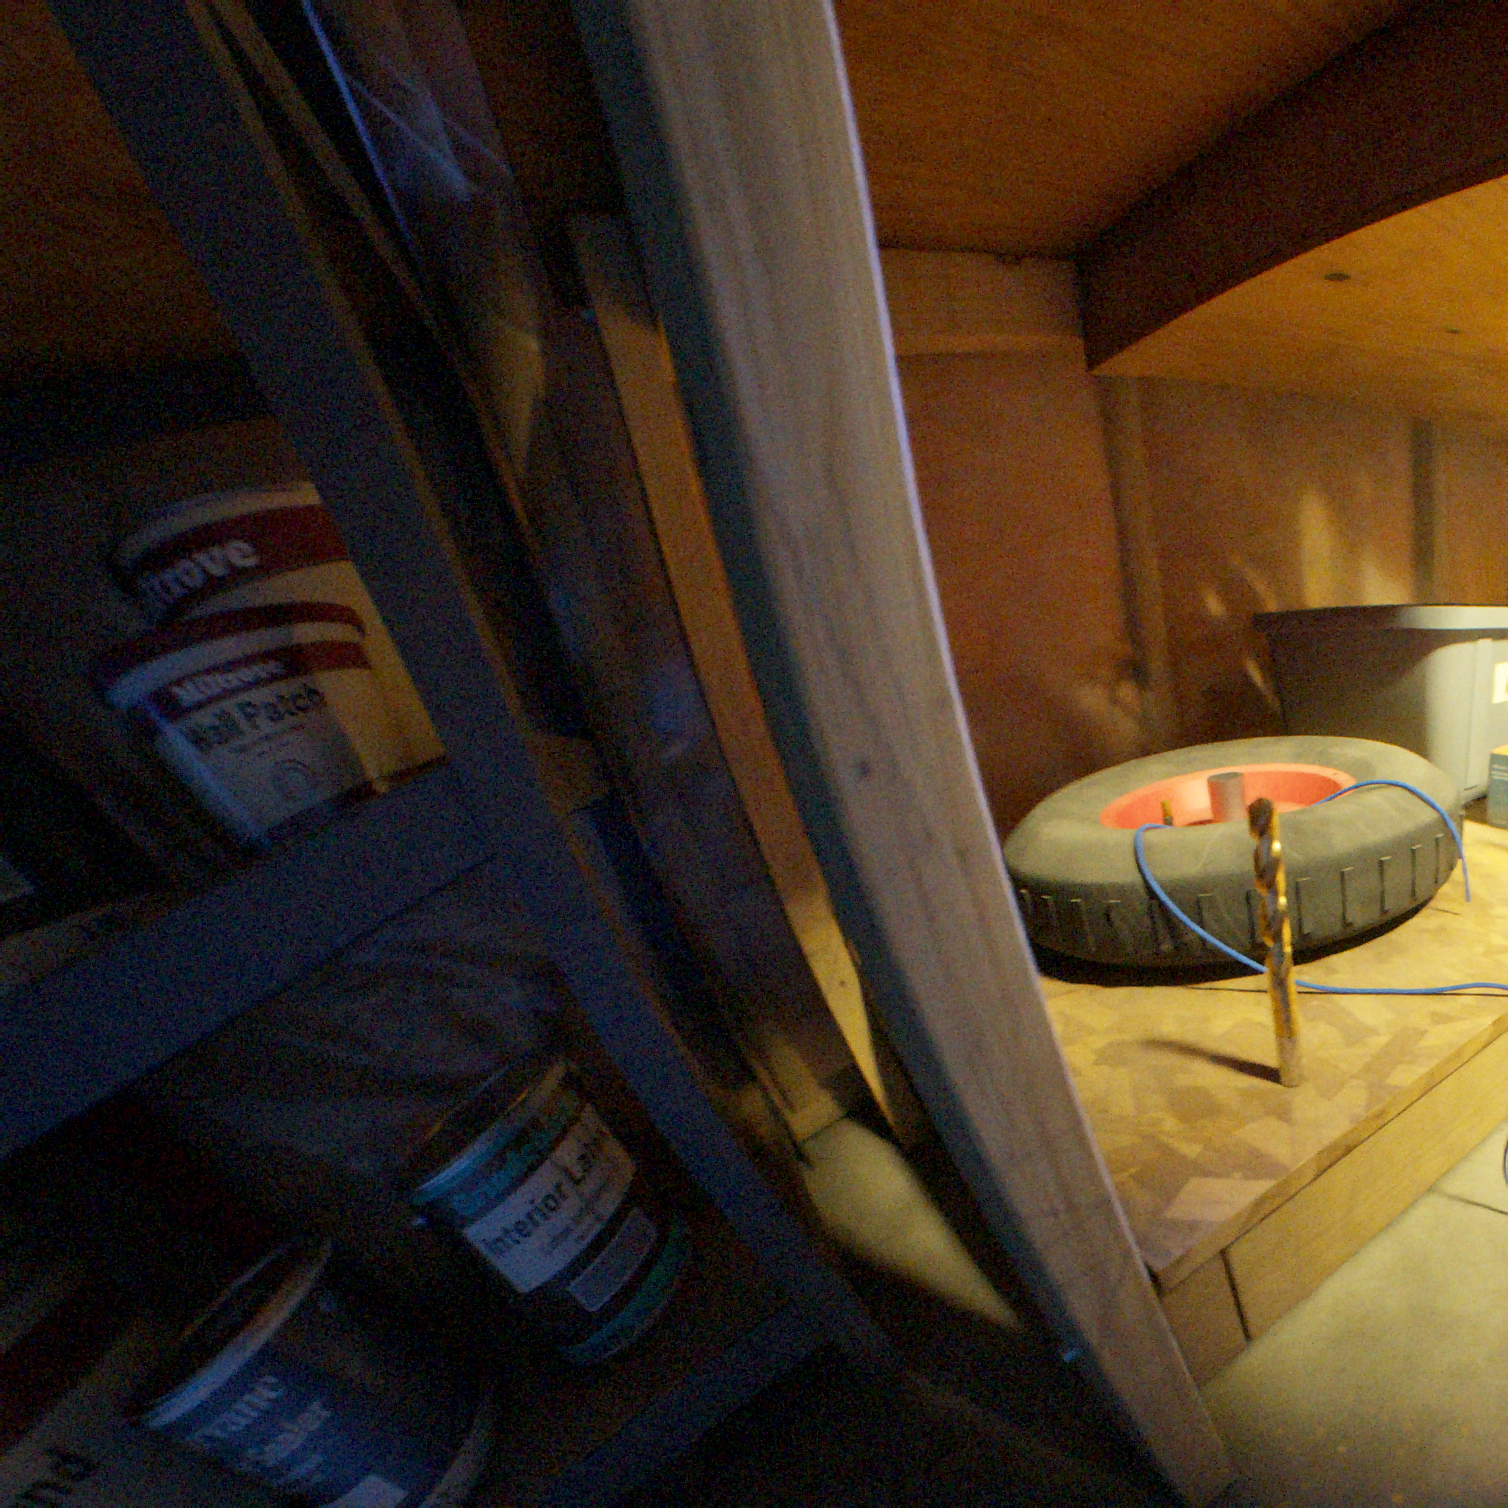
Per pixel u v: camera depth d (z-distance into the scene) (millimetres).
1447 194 201
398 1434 217
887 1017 222
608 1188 348
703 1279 415
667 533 268
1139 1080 389
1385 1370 492
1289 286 313
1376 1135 383
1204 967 483
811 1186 663
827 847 160
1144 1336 303
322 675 98
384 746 133
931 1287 559
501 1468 280
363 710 119
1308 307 352
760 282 53
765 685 135
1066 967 501
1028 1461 445
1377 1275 554
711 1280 414
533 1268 295
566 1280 317
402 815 134
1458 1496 422
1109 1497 427
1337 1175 372
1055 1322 329
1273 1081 381
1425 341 429
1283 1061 366
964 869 161
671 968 502
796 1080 684
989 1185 229
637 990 259
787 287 57
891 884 148
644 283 157
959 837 155
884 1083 641
